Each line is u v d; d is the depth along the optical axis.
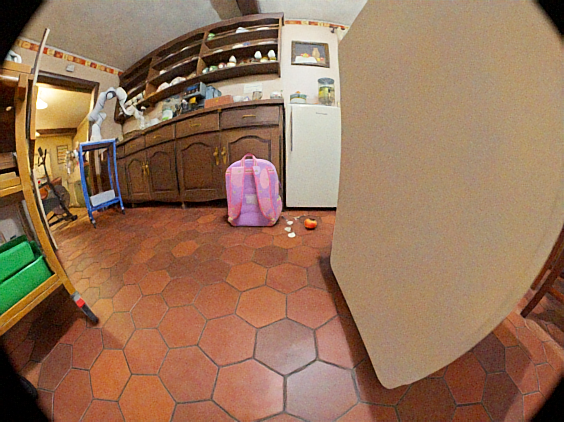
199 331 0.293
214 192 1.214
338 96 1.404
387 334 0.194
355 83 0.298
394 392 0.108
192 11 0.491
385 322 0.212
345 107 0.387
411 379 0.083
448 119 0.096
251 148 1.108
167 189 1.205
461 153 0.091
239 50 1.045
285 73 1.314
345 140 0.423
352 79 0.307
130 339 0.160
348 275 0.419
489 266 0.052
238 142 1.097
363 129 0.313
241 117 1.020
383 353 0.181
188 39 0.883
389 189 0.247
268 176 0.854
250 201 0.920
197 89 0.969
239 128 1.070
